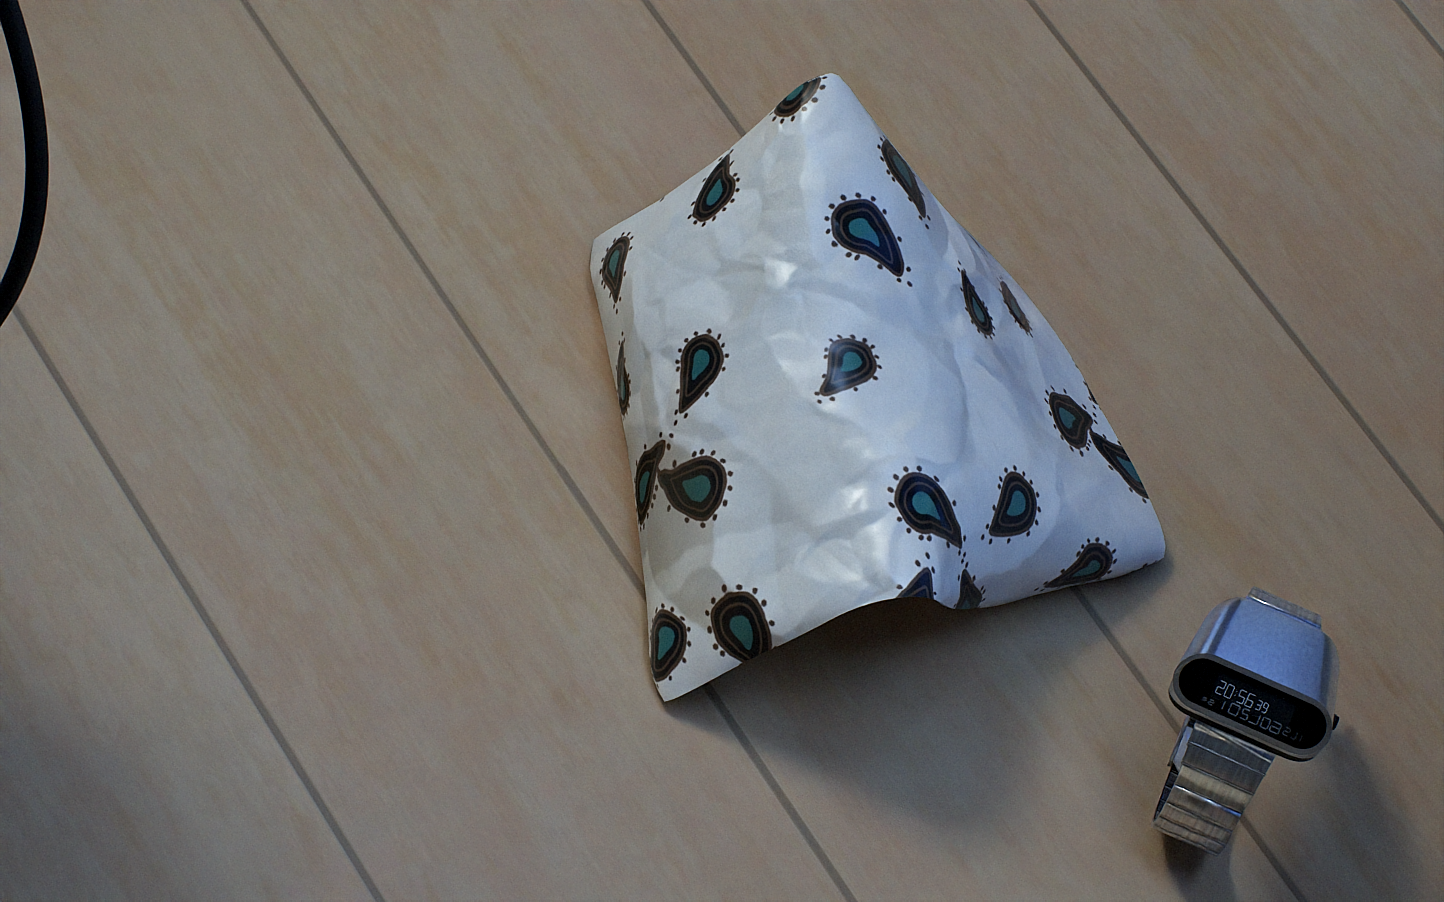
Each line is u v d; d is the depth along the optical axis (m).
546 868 0.920
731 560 0.932
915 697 0.962
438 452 0.978
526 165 1.031
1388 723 0.982
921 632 0.973
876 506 0.923
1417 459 1.028
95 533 0.948
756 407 0.940
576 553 0.968
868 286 0.948
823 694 0.958
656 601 0.949
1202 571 0.997
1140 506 0.993
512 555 0.965
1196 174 1.068
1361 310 1.052
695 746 0.944
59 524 0.948
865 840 0.938
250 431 0.971
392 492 0.969
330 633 0.944
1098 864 0.946
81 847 0.903
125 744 0.919
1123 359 1.029
